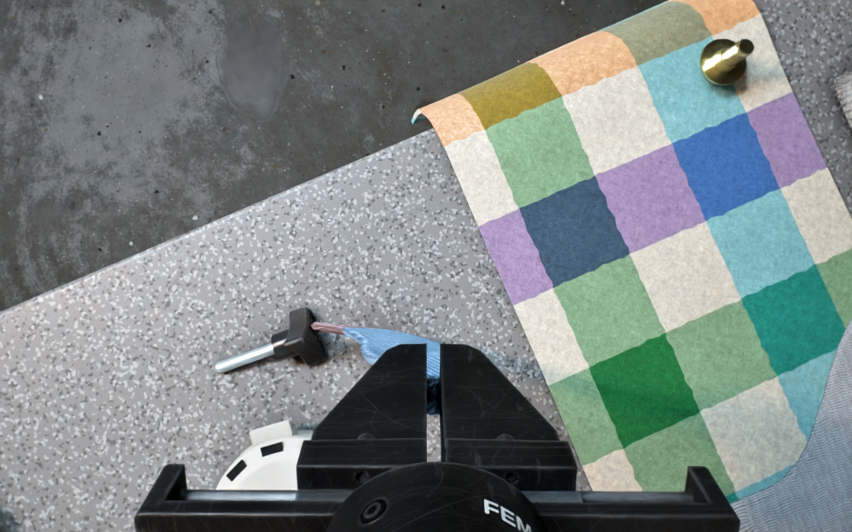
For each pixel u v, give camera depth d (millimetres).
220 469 481
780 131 506
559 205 496
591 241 496
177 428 481
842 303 501
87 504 476
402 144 498
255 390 485
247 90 1397
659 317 495
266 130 1395
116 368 481
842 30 516
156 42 1395
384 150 498
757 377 495
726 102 505
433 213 496
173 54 1395
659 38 505
